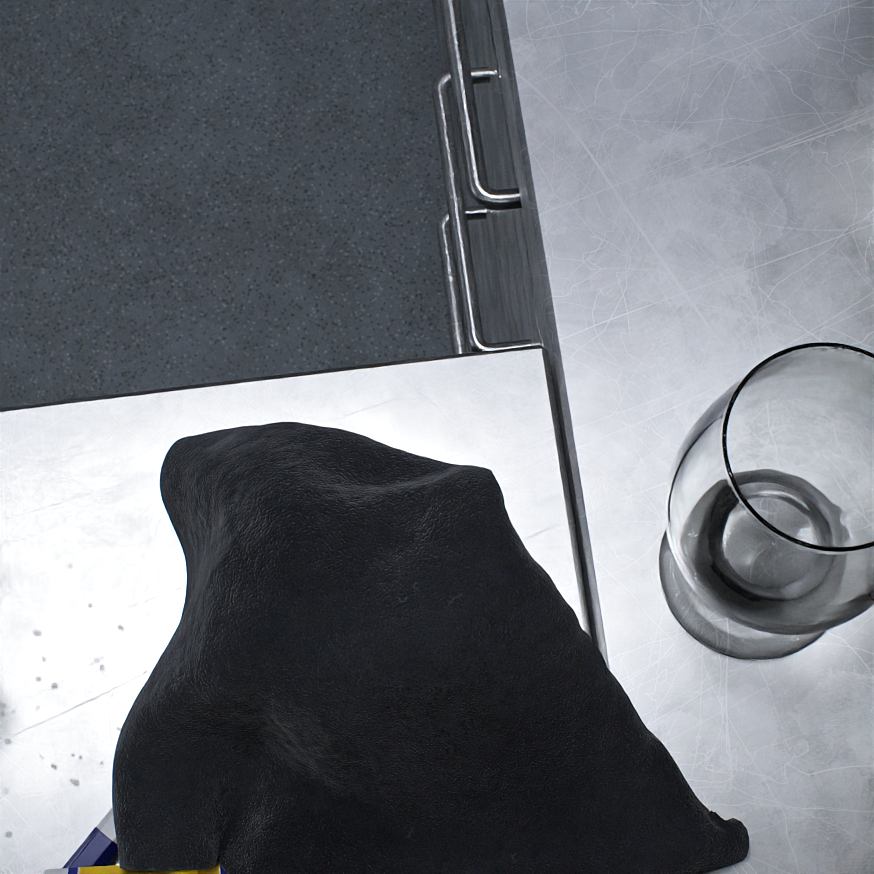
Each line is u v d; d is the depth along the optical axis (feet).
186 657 1.962
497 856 2.025
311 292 5.572
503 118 3.400
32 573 2.210
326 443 2.058
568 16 2.495
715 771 2.112
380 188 5.701
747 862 2.072
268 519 1.965
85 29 5.941
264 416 2.282
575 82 2.455
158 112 5.816
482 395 2.289
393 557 1.949
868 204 2.383
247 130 5.785
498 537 1.927
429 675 1.904
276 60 5.881
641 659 2.163
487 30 3.519
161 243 5.641
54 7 5.976
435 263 5.603
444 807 2.024
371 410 2.283
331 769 2.003
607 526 2.224
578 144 2.419
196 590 2.021
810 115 2.434
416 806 2.022
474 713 1.944
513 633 1.922
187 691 1.952
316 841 2.008
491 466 2.255
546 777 2.035
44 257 5.630
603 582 2.199
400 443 2.267
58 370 5.488
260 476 2.018
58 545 2.223
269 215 5.671
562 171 2.404
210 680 1.933
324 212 5.673
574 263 2.355
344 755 1.978
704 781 2.108
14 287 5.593
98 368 5.489
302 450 2.047
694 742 2.125
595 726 2.020
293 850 1.995
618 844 2.031
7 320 5.552
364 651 1.909
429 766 1.992
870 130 2.425
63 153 5.766
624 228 2.373
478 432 2.271
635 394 2.287
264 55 5.889
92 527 2.231
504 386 2.293
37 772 2.119
